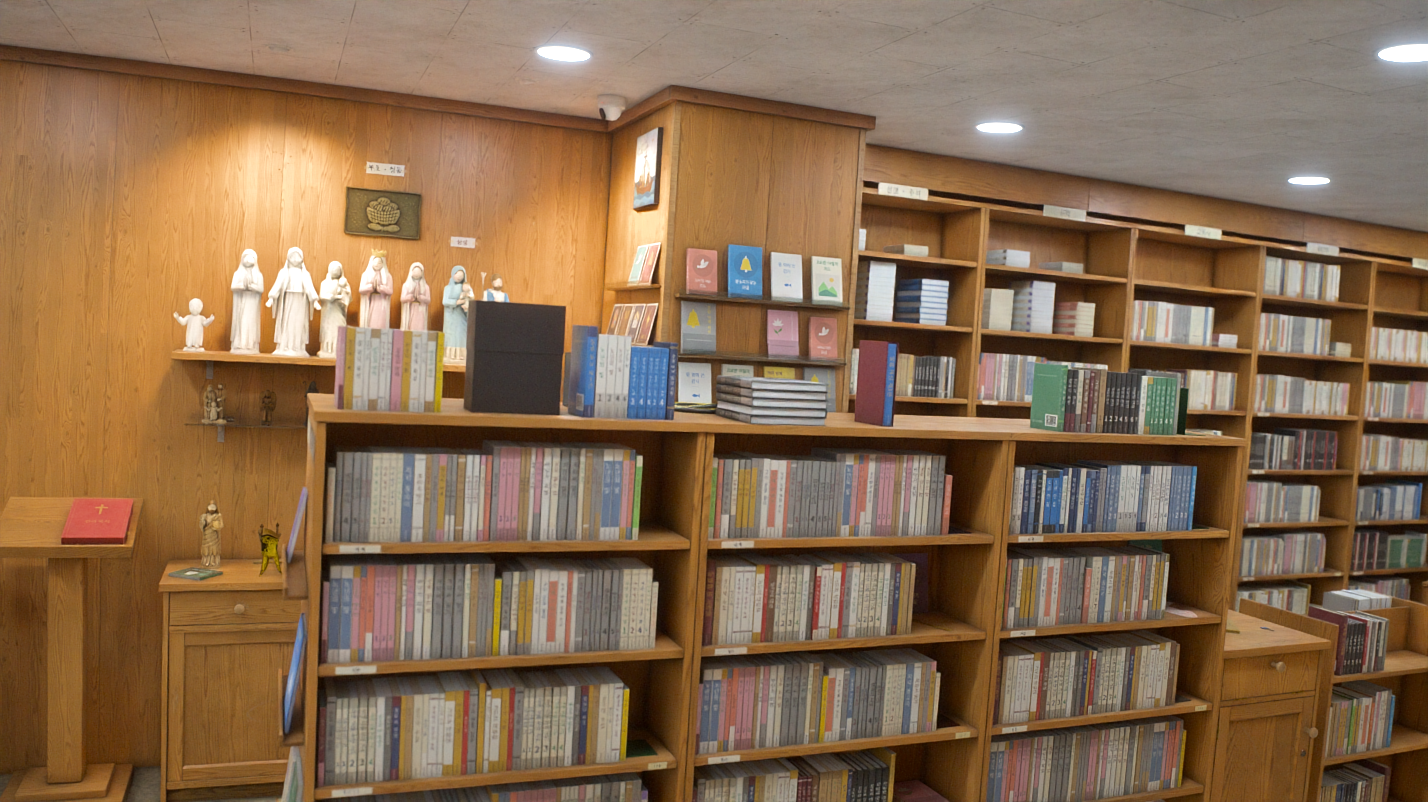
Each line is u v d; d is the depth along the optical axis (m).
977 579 3.193
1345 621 3.886
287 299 4.177
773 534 2.879
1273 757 3.695
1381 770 4.066
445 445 2.777
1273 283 5.956
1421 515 6.780
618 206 4.660
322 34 3.540
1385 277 6.733
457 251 4.574
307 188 4.330
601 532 2.699
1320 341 6.129
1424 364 6.465
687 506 2.799
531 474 2.623
